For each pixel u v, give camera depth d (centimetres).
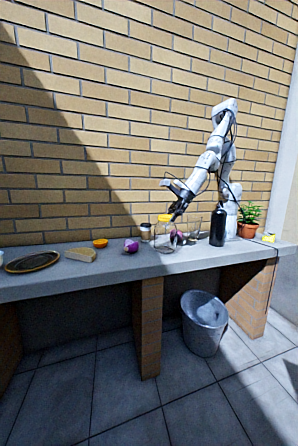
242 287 93.7
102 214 78.2
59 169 68.6
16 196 65.8
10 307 70.7
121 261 56.4
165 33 70.3
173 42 72.3
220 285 112.8
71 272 48.6
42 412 59.2
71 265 53.0
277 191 106.1
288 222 100.3
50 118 63.9
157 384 68.2
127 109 71.9
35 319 78.6
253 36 83.1
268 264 79.1
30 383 68.2
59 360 77.2
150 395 64.5
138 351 74.0
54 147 66.4
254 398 64.0
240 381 69.7
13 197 65.6
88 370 73.1
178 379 70.1
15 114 60.4
